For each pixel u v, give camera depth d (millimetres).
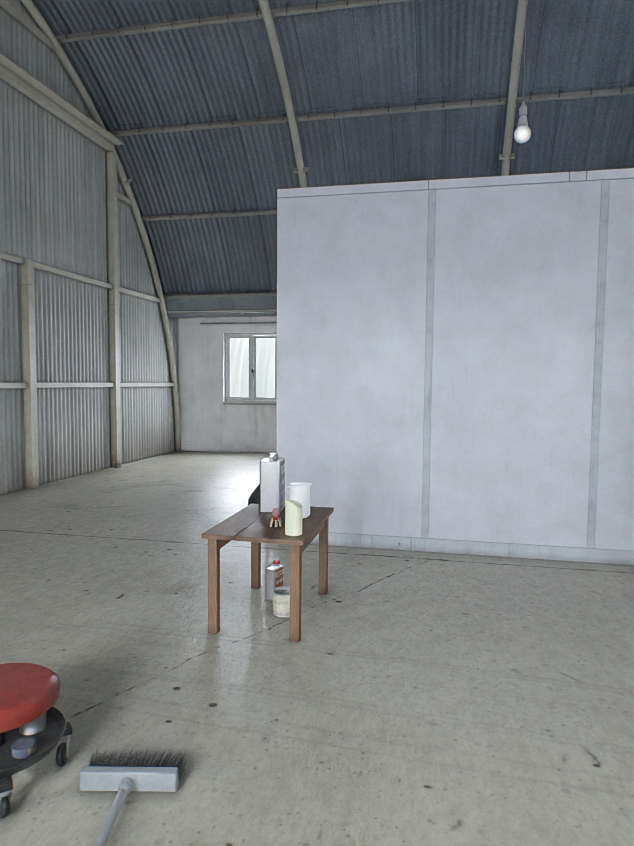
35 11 6226
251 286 8902
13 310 6160
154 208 8437
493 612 3048
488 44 6236
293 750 1894
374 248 4075
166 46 6626
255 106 7138
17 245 6193
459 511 4073
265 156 7631
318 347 4199
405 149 7304
